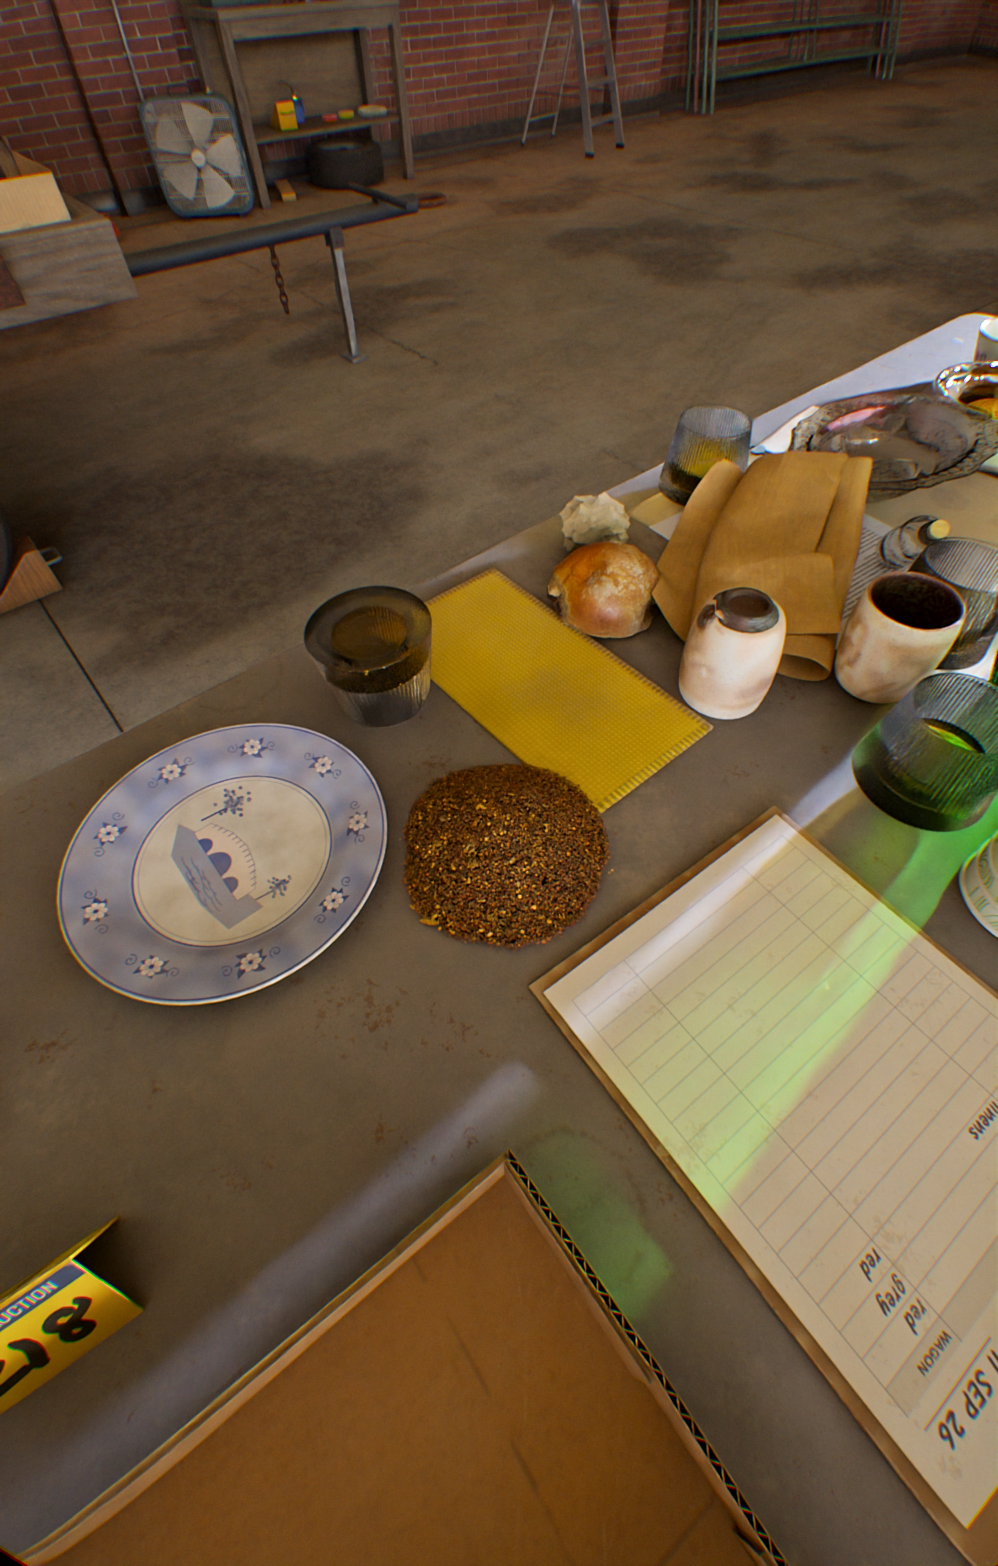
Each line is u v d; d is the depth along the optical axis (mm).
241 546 1979
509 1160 340
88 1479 283
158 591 1852
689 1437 262
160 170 4027
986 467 769
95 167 4073
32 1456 288
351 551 1955
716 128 5721
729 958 418
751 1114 363
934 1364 300
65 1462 287
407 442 2358
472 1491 278
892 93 6712
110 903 436
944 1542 268
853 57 6731
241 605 1808
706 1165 348
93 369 2785
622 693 562
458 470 2233
